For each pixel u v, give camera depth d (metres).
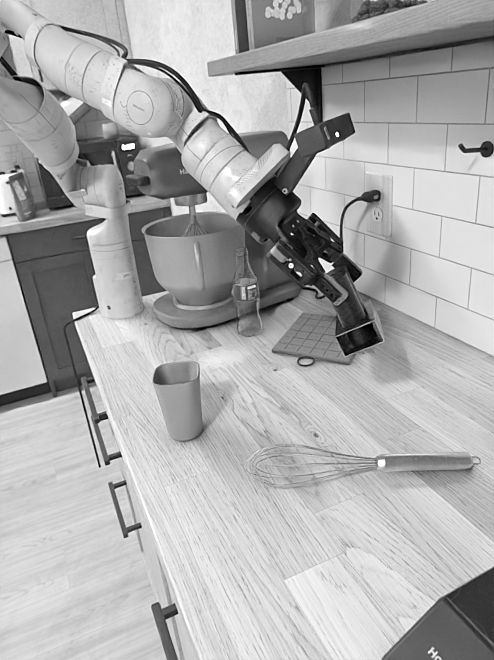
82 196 1.065
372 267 1.118
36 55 0.662
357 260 1.164
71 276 2.505
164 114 0.611
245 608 0.485
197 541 0.563
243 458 0.684
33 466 2.181
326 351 0.915
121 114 0.629
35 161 2.592
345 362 0.883
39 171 2.458
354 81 1.020
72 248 2.454
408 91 0.894
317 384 0.837
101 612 1.520
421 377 0.827
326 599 0.486
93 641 1.440
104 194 1.055
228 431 0.742
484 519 0.555
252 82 1.442
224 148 0.622
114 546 1.744
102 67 0.630
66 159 0.948
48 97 0.842
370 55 0.912
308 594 0.492
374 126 0.999
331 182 1.183
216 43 1.598
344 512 0.582
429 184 0.903
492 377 0.808
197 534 0.573
